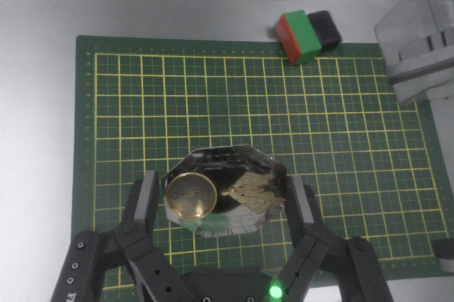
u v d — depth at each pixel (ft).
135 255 0.483
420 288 1.270
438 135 1.454
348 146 1.357
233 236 1.187
